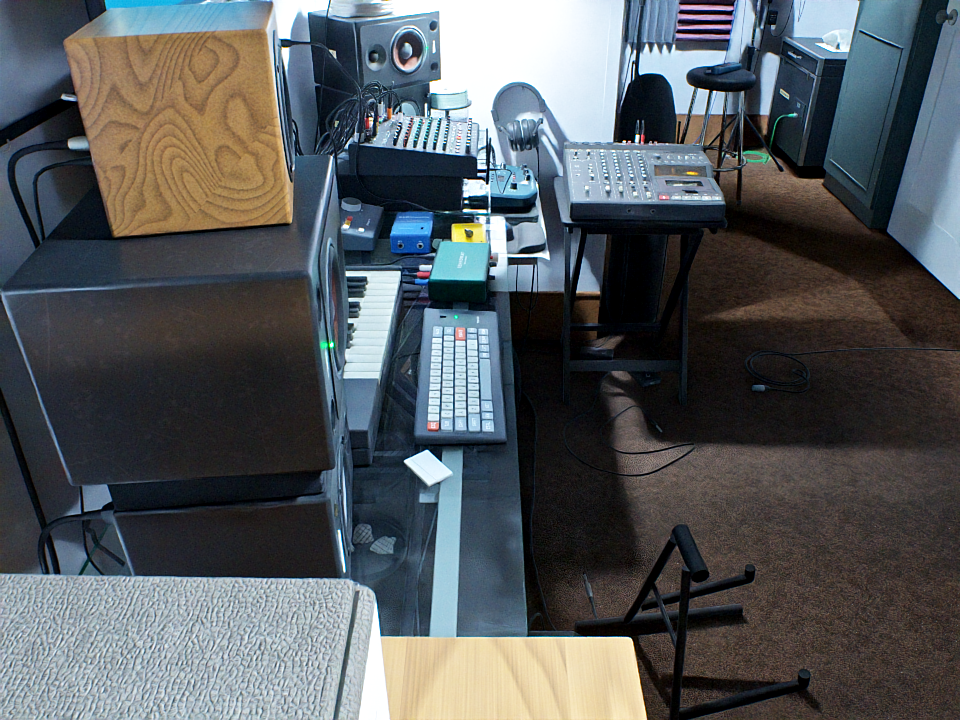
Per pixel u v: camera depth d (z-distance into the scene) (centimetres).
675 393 250.6
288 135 62.2
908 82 329.6
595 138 241.3
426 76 211.7
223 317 57.0
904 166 349.3
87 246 59.9
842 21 435.3
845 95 383.7
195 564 70.5
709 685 160.8
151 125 56.9
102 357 57.7
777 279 319.5
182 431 61.9
